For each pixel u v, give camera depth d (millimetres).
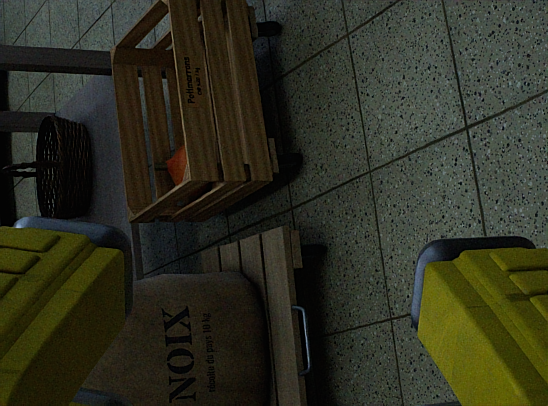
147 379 1988
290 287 2075
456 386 134
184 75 2113
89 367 135
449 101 1814
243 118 2161
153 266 2916
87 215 2710
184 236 2740
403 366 1931
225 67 2173
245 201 2454
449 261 146
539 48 1617
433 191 1856
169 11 2143
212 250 2356
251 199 2429
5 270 133
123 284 146
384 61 1979
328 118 2148
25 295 127
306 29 2219
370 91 2020
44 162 2593
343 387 2103
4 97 4260
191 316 2045
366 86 2031
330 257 2144
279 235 2101
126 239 148
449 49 1812
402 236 1935
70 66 2466
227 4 2224
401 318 1937
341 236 2110
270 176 2154
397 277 1948
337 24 2116
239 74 2187
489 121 1724
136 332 1992
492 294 135
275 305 2116
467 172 1775
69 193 2631
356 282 2064
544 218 1613
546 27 1601
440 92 1836
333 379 2135
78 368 131
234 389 2066
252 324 2114
